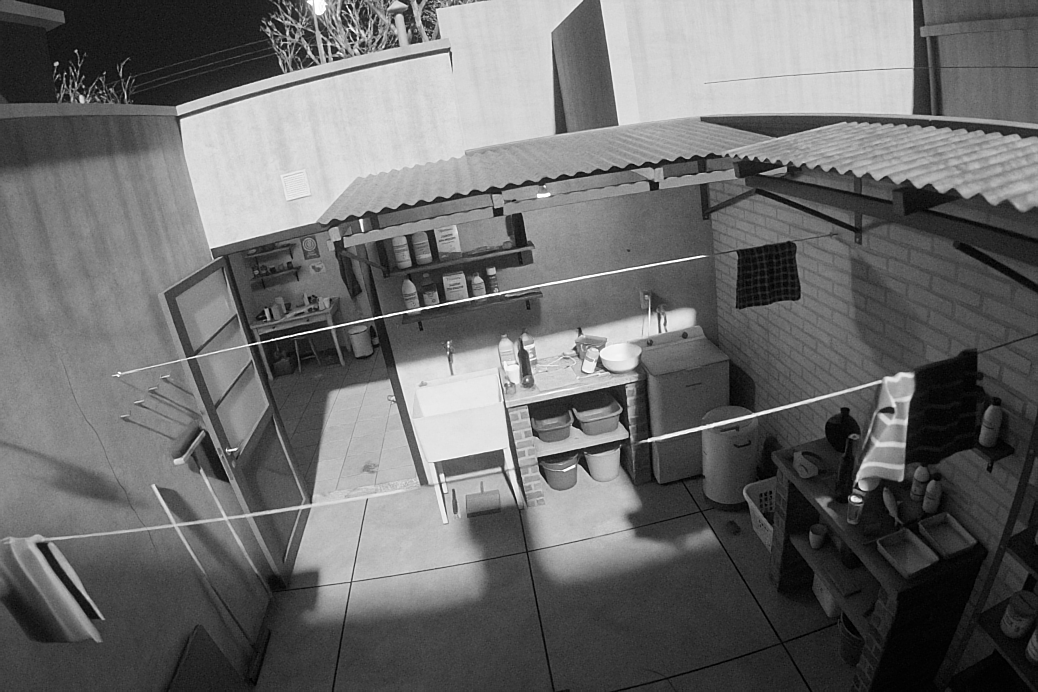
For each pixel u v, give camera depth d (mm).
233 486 3105
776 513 2700
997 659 1563
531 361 3968
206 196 3399
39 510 1623
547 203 2530
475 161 3225
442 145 3489
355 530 3927
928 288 1890
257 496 3377
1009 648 1289
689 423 3682
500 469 4361
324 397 6237
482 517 3875
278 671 2770
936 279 1834
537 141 3525
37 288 1822
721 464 3355
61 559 1146
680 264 3949
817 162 1556
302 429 5572
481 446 3652
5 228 1650
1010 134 1311
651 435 3806
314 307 6746
